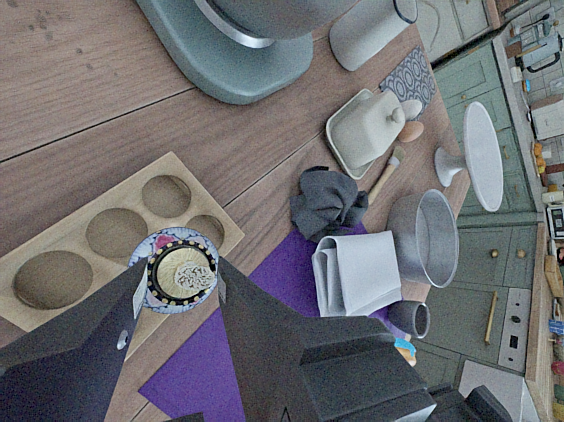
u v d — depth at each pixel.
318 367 0.052
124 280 0.085
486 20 1.585
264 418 0.069
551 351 1.495
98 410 0.068
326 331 0.054
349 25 0.390
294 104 0.360
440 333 1.635
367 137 0.362
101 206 0.185
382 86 0.515
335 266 0.291
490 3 1.506
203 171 0.267
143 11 0.235
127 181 0.196
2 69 0.182
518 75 1.620
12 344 0.053
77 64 0.209
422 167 0.606
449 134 0.743
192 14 0.239
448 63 1.764
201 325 0.250
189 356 0.240
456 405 0.071
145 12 0.233
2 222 0.175
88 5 0.218
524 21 1.760
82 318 0.064
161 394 0.223
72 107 0.204
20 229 0.180
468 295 1.744
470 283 1.803
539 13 1.698
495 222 2.116
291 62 0.315
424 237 0.570
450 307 1.745
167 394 0.225
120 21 0.232
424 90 0.649
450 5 1.631
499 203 0.633
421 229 0.564
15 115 0.184
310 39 0.342
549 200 1.891
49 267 0.181
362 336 0.055
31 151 0.187
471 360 1.407
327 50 0.420
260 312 0.077
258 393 0.073
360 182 0.442
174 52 0.240
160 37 0.240
